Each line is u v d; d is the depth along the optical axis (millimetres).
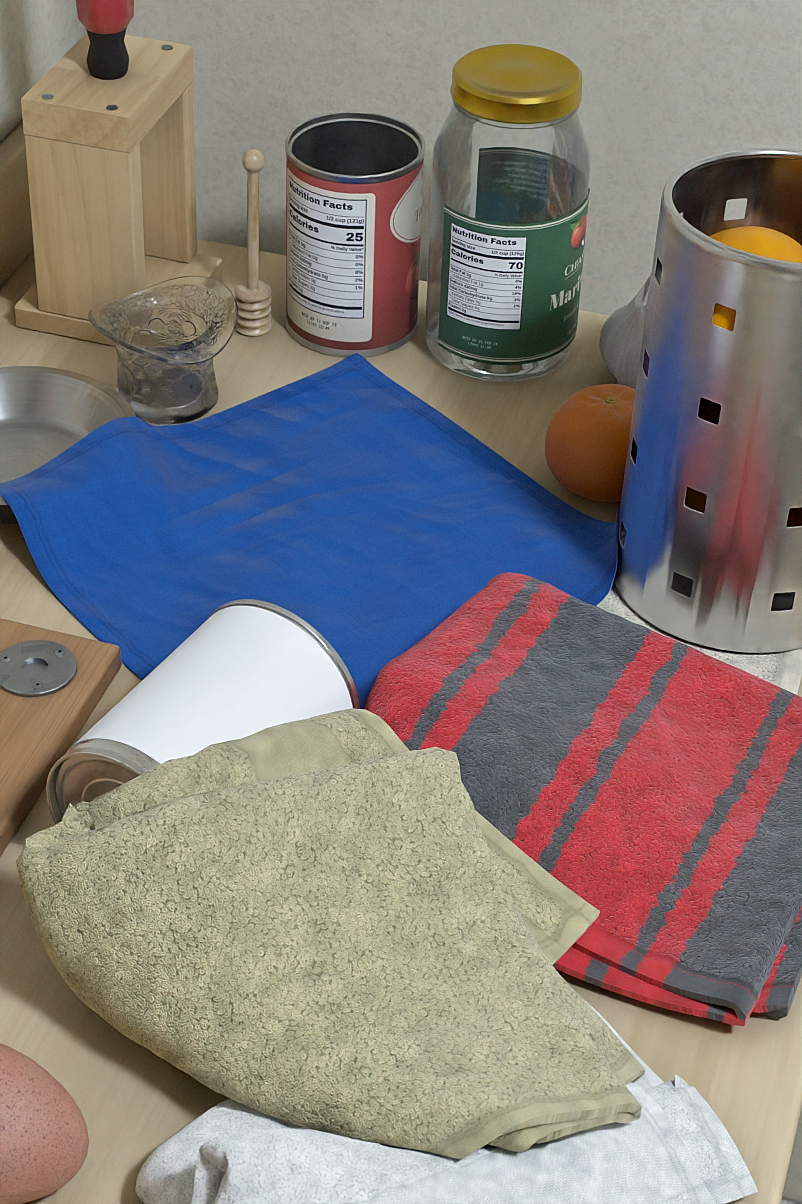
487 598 1021
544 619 1017
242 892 852
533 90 1164
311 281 1247
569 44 1299
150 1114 858
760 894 922
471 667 983
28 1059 817
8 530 1137
